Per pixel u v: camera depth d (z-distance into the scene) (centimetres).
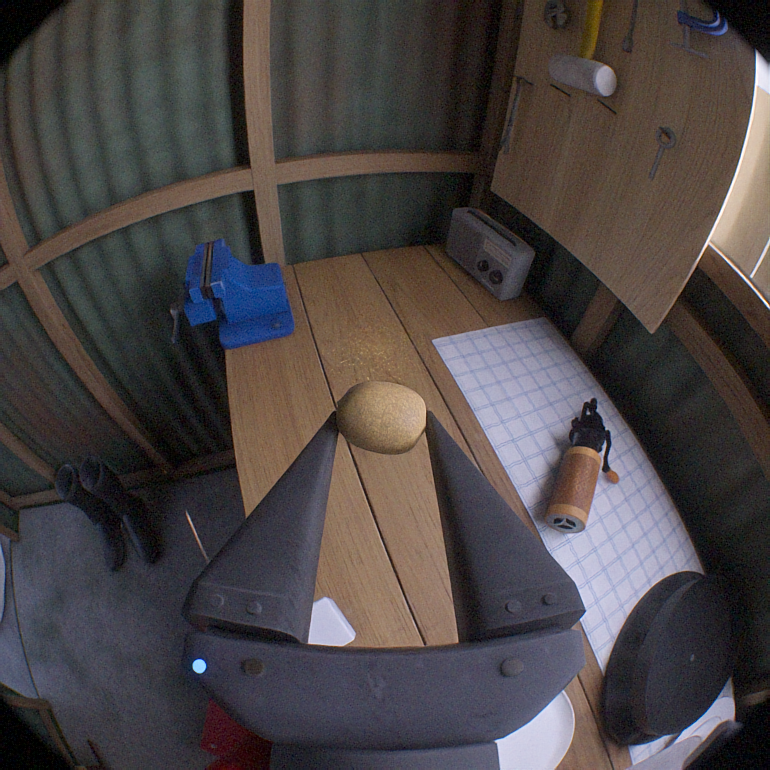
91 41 16.5
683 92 17.8
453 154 62.6
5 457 73.5
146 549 98.0
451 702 5.4
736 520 29.6
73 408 78.5
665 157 26.8
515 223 71.2
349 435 17.3
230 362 51.1
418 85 51.2
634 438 46.4
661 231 32.9
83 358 65.6
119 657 70.0
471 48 45.6
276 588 8.9
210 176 50.3
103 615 79.4
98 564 92.7
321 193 66.8
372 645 28.9
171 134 43.0
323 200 68.2
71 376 71.1
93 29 14.1
